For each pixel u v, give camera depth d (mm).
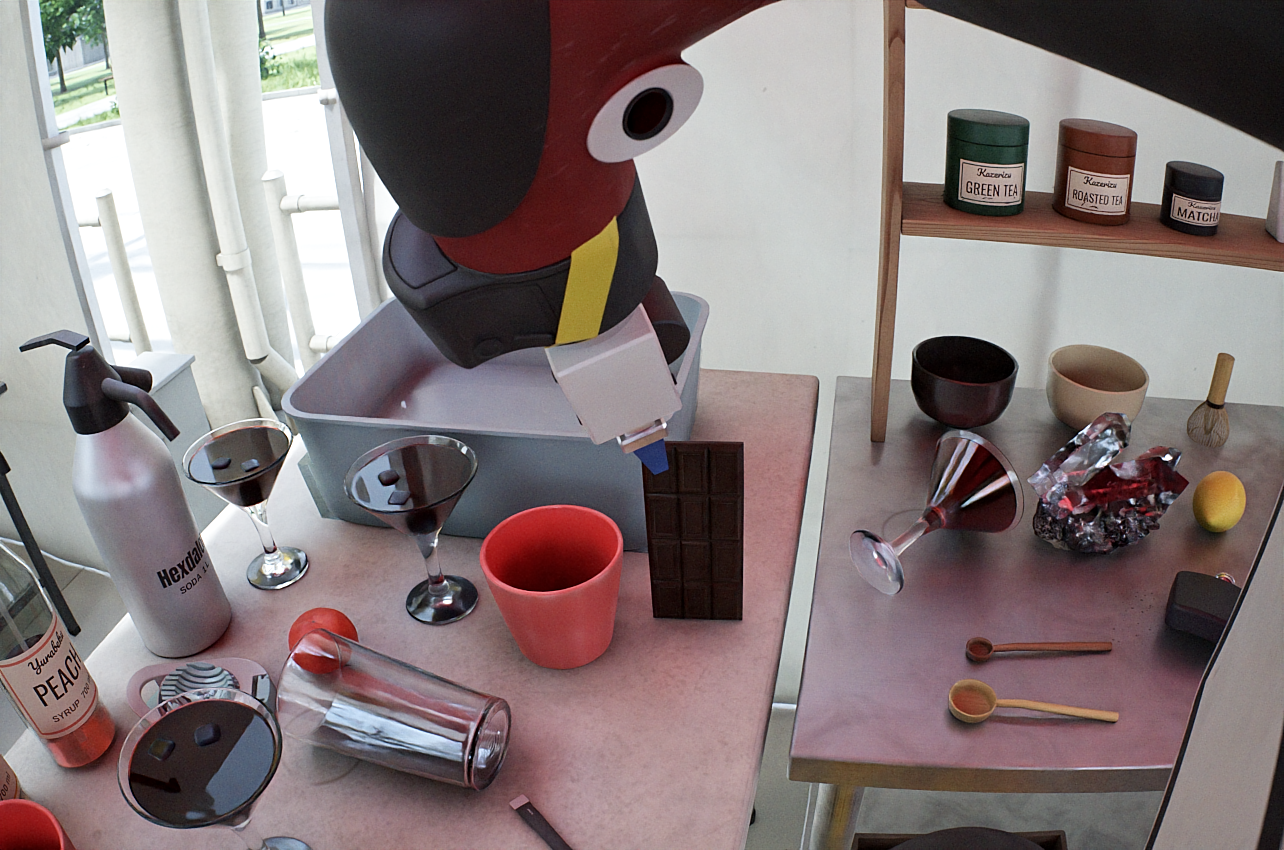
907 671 627
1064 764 525
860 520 801
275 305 2597
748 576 743
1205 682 295
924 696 602
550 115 256
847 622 682
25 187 1445
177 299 2177
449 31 222
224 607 695
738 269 1212
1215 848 146
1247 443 851
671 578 676
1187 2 133
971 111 813
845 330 1204
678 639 680
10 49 1276
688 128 1136
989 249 1103
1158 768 505
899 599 701
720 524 645
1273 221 750
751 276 1216
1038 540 749
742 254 1203
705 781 553
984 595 693
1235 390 1090
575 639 632
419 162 256
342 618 649
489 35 226
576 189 285
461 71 229
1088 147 750
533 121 249
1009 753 542
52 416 1753
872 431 912
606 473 728
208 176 2058
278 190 2050
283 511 860
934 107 1023
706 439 945
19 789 463
